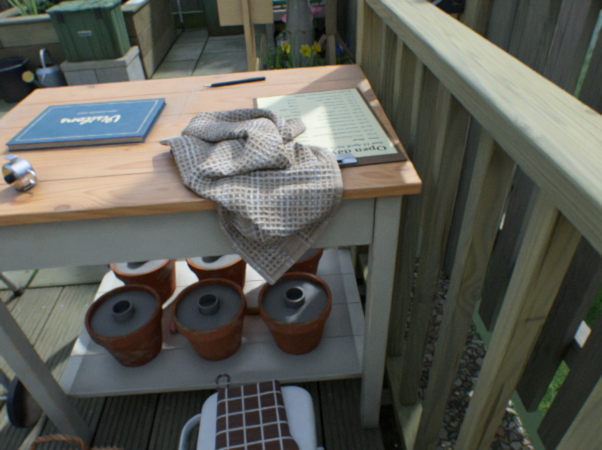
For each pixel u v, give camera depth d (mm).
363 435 1060
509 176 475
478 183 491
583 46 755
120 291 1071
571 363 879
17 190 676
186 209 631
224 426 763
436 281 751
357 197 633
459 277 572
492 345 486
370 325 836
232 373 1017
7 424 1136
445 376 699
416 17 664
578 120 352
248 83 1003
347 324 1112
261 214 609
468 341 1258
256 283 1250
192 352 1071
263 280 1259
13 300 1507
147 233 687
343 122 792
